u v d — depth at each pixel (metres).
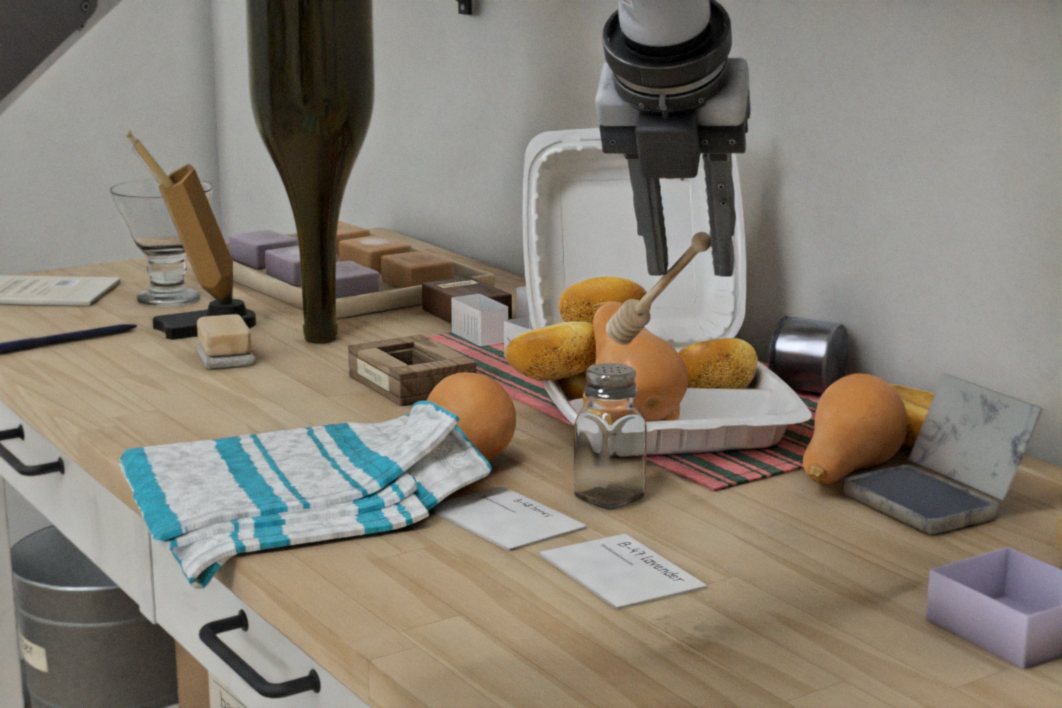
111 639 2.156
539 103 1.768
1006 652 0.941
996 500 1.181
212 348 1.475
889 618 0.995
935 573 0.980
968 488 1.204
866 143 1.382
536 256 1.397
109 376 1.460
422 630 0.977
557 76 1.734
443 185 1.958
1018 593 1.015
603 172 1.435
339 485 1.157
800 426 1.327
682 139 0.912
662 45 0.890
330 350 1.541
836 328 1.387
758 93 1.482
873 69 1.363
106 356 1.519
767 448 1.277
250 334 1.485
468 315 1.557
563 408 1.271
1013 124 1.254
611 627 0.982
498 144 1.846
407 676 0.922
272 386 1.434
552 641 0.964
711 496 1.187
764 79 1.473
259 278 1.742
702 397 1.334
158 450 1.223
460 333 1.577
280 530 1.102
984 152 1.281
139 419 1.347
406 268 1.719
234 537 1.090
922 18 1.312
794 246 1.474
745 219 1.523
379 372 1.404
